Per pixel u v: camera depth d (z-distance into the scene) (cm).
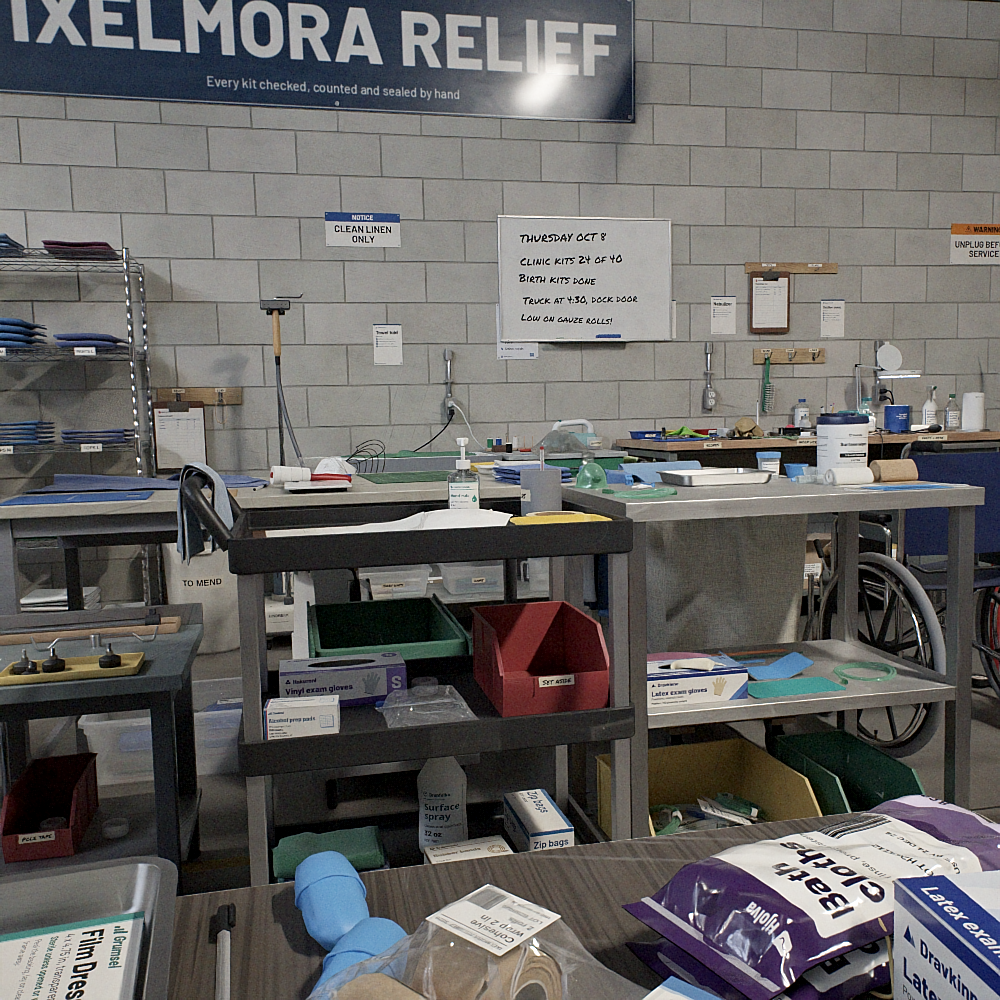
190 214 449.3
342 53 456.5
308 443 469.8
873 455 502.9
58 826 208.2
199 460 455.3
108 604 456.6
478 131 474.2
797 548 275.1
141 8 436.3
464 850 177.3
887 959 52.1
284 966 55.6
